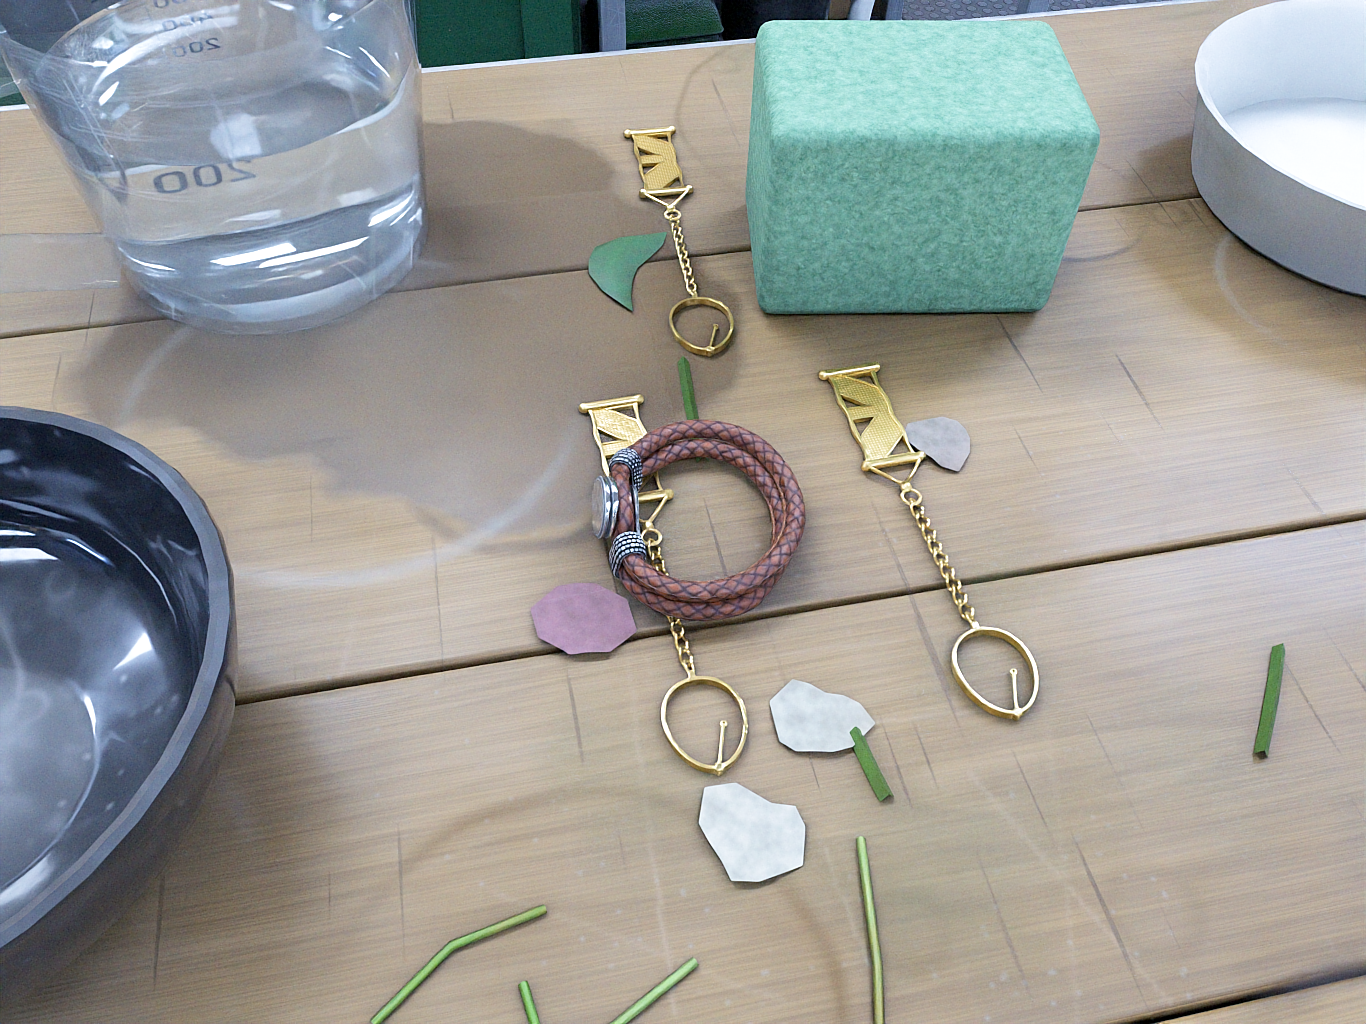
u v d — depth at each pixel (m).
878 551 0.363
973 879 0.295
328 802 0.306
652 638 0.341
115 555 0.326
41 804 0.297
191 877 0.292
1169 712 0.328
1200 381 0.414
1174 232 0.470
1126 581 0.357
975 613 0.348
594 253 0.453
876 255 0.410
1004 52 0.406
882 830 0.304
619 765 0.314
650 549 0.362
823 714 0.324
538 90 0.530
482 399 0.402
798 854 0.298
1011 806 0.308
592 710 0.325
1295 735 0.324
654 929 0.286
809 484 0.380
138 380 0.405
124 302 0.431
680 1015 0.273
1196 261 0.458
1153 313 0.438
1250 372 0.418
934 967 0.281
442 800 0.307
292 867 0.294
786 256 0.409
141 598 0.322
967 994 0.277
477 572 0.355
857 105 0.382
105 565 0.327
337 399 0.401
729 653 0.338
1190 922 0.289
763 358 0.418
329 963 0.279
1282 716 0.327
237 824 0.301
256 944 0.282
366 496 0.373
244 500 0.371
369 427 0.393
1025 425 0.399
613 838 0.301
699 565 0.358
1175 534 0.369
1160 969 0.282
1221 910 0.291
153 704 0.307
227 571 0.280
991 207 0.396
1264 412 0.405
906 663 0.337
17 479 0.323
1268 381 0.415
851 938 0.285
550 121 0.514
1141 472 0.386
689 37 1.893
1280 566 0.362
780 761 0.316
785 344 0.423
